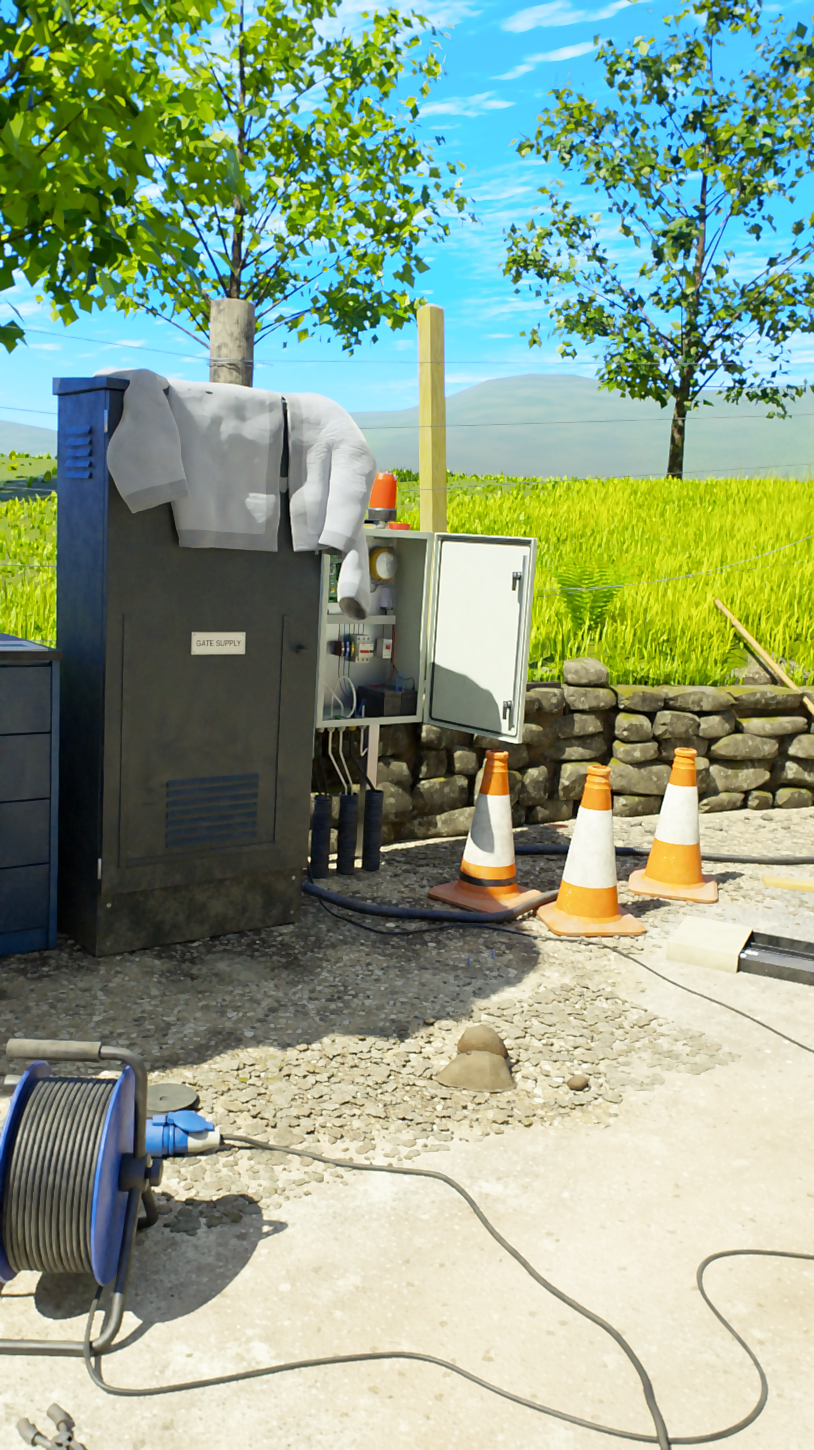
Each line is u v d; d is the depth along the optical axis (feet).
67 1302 5.413
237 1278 5.649
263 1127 7.077
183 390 9.142
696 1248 6.120
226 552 9.650
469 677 11.818
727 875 13.330
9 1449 4.564
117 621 9.184
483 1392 5.002
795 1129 7.456
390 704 12.111
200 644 9.639
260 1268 5.734
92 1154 5.099
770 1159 7.066
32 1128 5.147
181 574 9.443
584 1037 8.664
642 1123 7.403
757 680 17.520
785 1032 8.962
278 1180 6.507
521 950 10.410
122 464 8.768
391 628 12.653
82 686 9.576
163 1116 6.687
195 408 9.205
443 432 14.514
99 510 9.112
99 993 8.917
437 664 12.130
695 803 12.352
